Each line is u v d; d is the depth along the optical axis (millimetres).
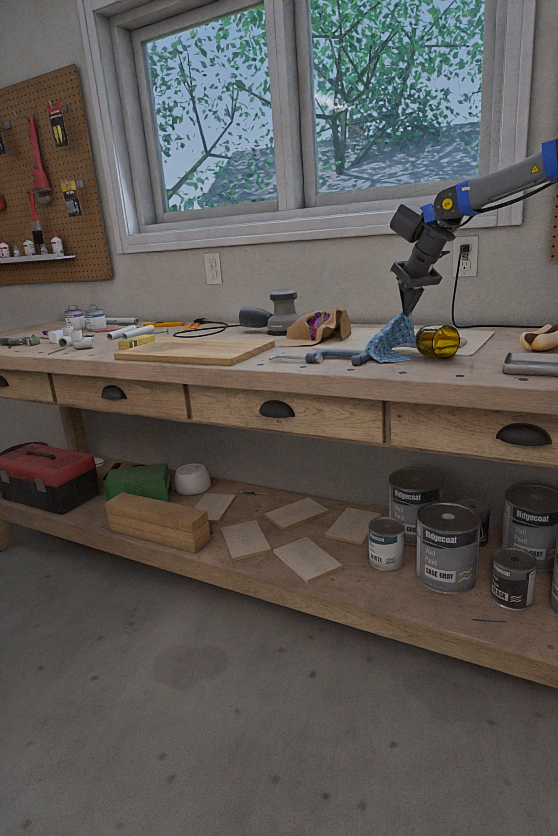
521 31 1322
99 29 1925
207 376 1344
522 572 1317
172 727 1388
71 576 2073
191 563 1715
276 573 1585
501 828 1093
